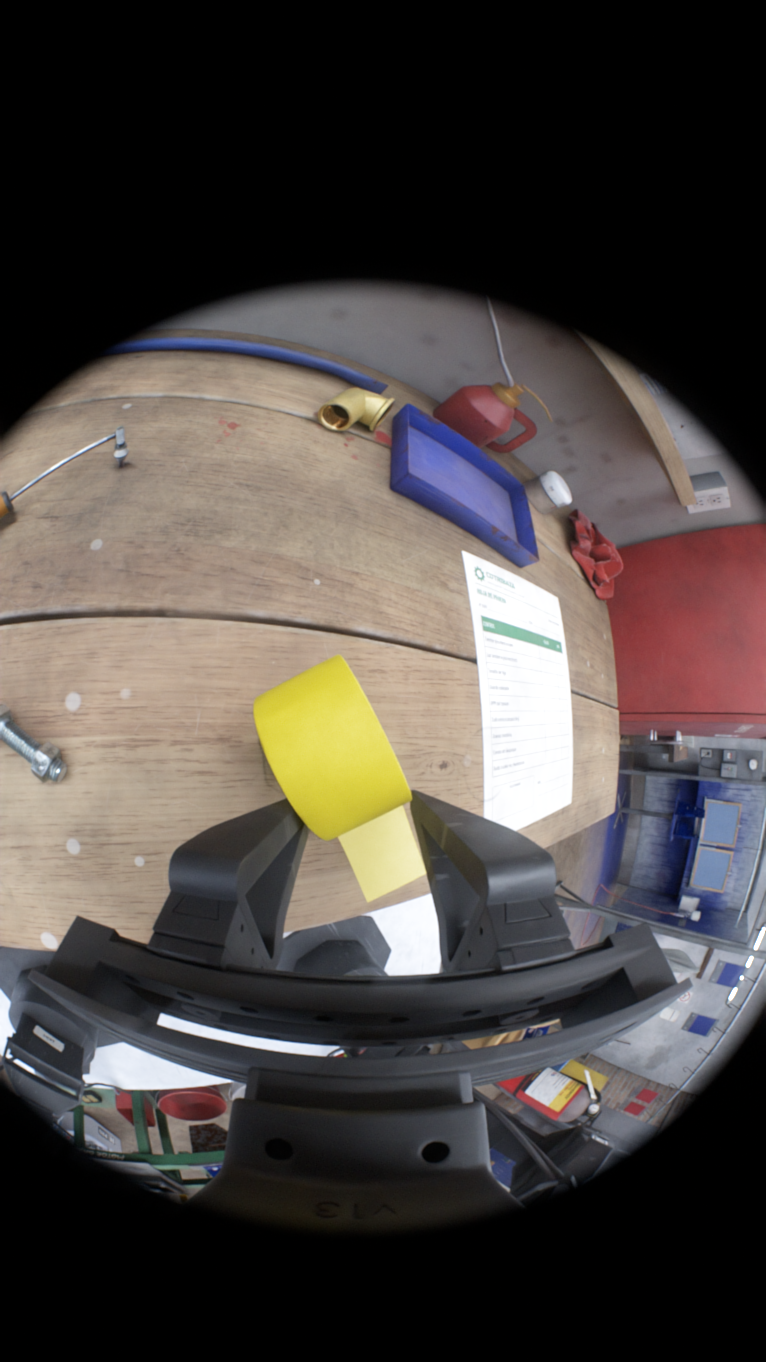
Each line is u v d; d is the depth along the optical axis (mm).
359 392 170
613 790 519
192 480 152
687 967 2044
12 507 76
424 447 249
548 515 386
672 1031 1867
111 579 139
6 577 97
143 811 161
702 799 2264
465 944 78
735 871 1742
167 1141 464
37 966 212
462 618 276
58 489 101
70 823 138
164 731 166
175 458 142
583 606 430
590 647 438
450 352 174
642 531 446
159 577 155
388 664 238
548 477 307
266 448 174
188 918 63
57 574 119
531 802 345
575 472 361
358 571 221
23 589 107
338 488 207
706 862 2114
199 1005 54
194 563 164
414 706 252
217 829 88
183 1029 317
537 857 70
